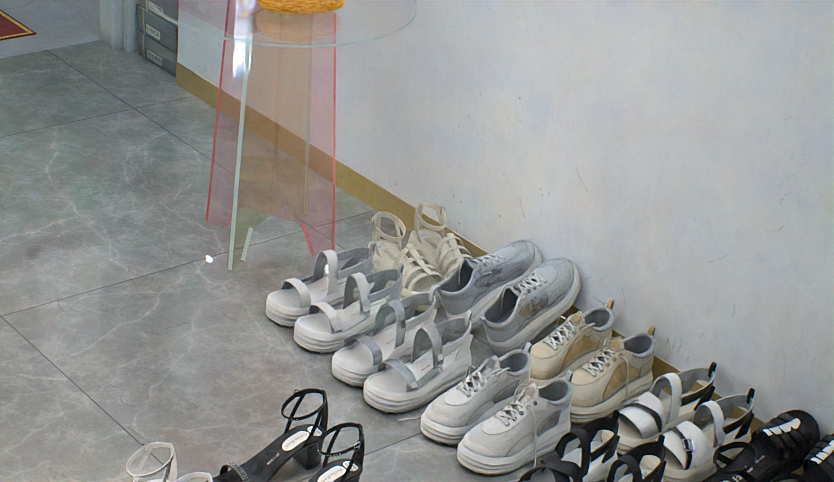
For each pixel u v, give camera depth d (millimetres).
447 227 3850
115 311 3508
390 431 3203
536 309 3447
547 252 3602
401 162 3926
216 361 3370
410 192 3927
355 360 3340
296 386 3314
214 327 3487
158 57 4712
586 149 3432
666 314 3367
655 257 3353
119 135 4292
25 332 3402
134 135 4301
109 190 4008
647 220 3345
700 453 3107
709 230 3222
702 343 3309
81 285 3592
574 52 3391
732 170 3140
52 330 3418
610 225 3431
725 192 3167
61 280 3603
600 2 3301
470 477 3092
